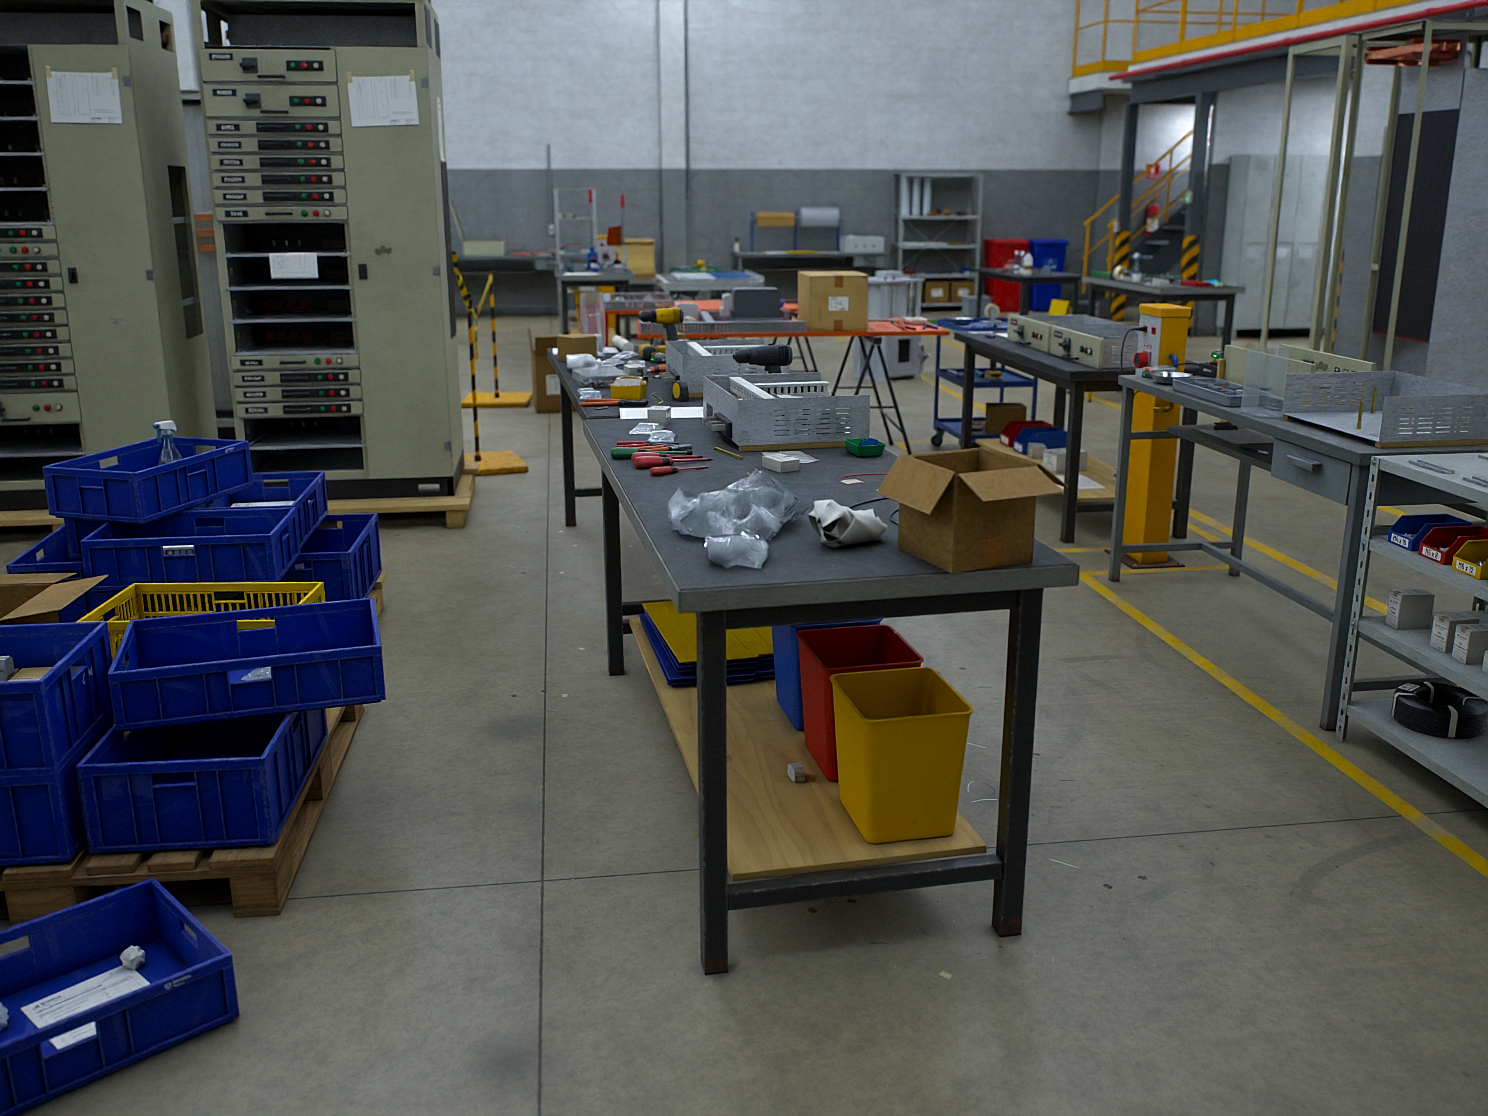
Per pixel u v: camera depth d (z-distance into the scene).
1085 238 17.844
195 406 6.430
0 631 3.024
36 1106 2.260
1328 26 11.427
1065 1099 2.280
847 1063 2.378
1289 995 2.573
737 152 16.872
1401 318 7.322
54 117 5.610
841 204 17.243
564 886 2.989
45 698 2.694
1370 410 4.182
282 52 5.674
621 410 4.319
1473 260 6.989
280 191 5.825
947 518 2.453
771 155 16.944
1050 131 17.383
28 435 6.346
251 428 6.243
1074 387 5.721
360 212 5.897
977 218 17.071
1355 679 3.839
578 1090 2.306
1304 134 14.008
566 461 6.141
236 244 6.084
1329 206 7.490
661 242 17.038
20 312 5.801
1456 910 2.875
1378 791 3.451
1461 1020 2.491
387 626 4.789
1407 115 7.192
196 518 4.261
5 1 5.835
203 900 2.928
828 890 2.662
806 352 13.007
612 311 8.584
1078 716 3.956
